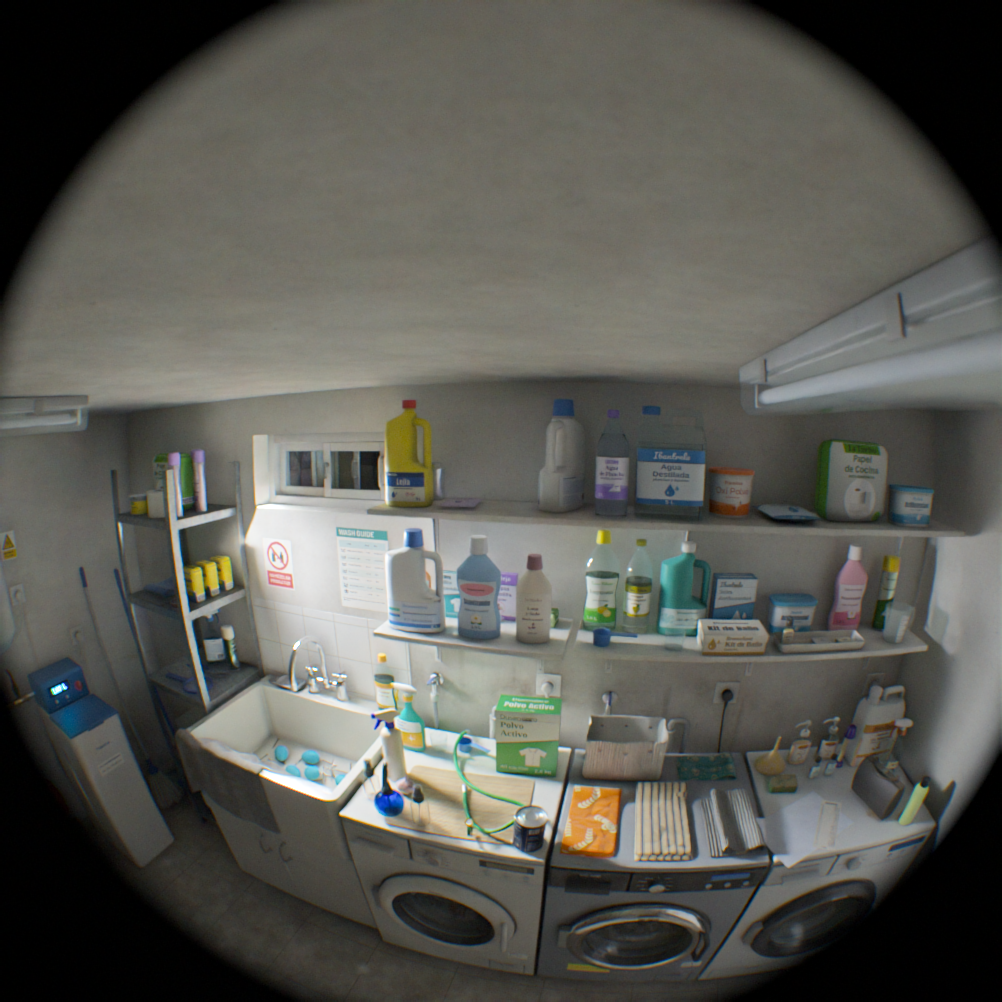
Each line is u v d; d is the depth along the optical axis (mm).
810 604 1259
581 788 1278
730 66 109
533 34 108
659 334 657
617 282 424
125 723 1771
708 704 1476
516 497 1527
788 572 1367
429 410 1551
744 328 558
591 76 132
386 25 98
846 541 1309
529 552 1541
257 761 1380
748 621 1290
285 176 198
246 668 1844
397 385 1556
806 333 511
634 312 538
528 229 305
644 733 1453
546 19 99
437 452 1563
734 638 1203
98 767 1197
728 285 392
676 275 385
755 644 1194
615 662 1528
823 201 196
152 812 1419
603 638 1312
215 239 260
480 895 1060
